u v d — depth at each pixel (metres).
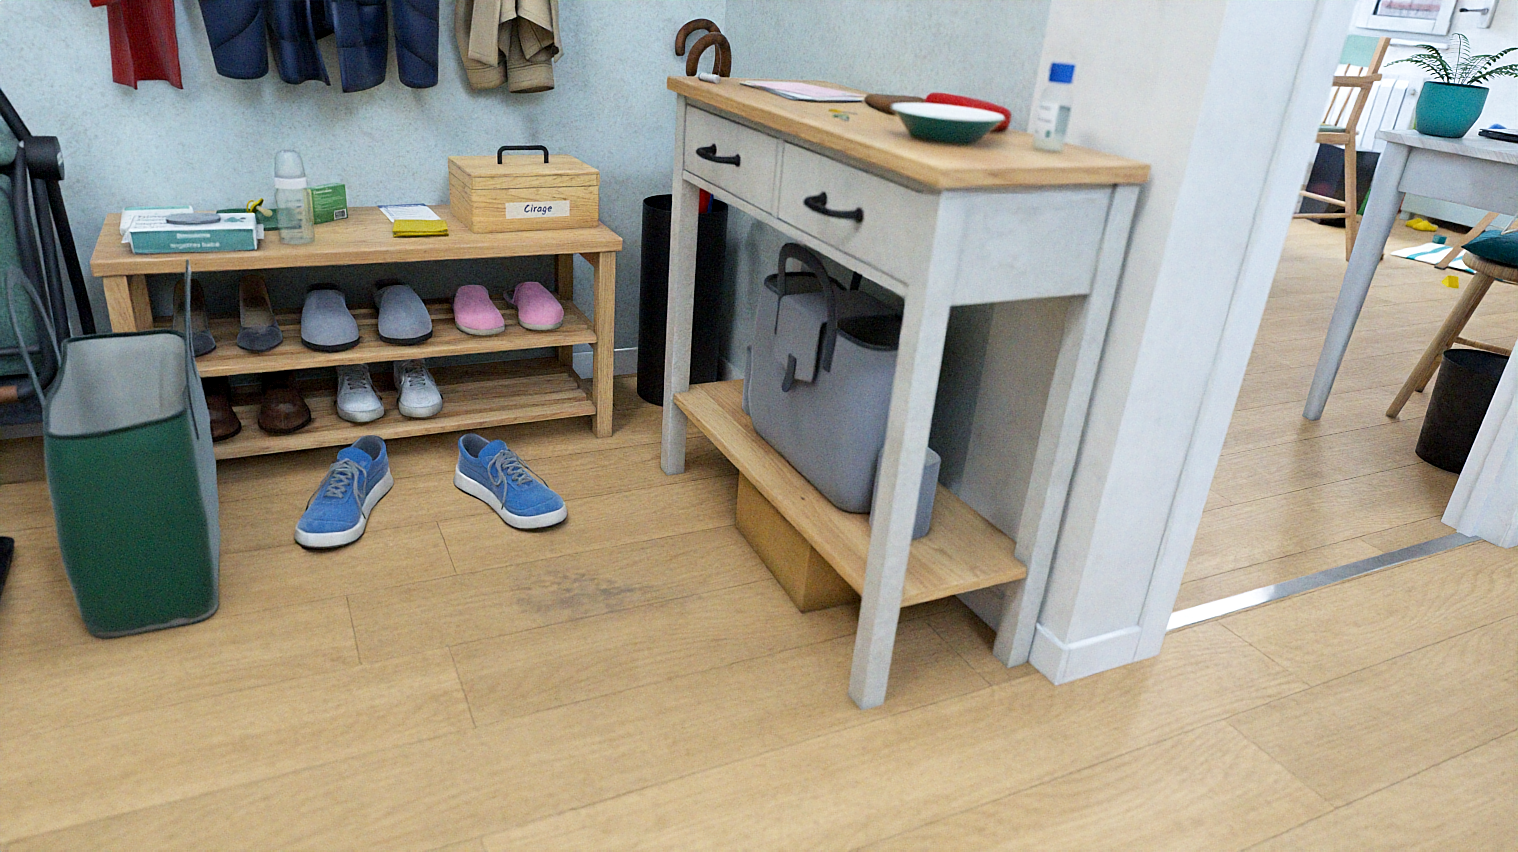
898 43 1.746
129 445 1.385
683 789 1.308
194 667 1.451
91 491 1.384
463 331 2.088
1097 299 1.340
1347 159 4.290
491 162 2.073
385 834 1.206
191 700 1.389
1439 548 2.063
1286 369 3.033
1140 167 1.261
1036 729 1.466
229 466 1.997
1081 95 1.384
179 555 1.474
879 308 1.655
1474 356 2.482
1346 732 1.513
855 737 1.422
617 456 2.167
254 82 1.976
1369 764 1.452
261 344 1.900
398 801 1.254
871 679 1.454
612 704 1.446
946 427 1.754
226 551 1.726
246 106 1.987
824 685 1.521
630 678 1.501
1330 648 1.711
